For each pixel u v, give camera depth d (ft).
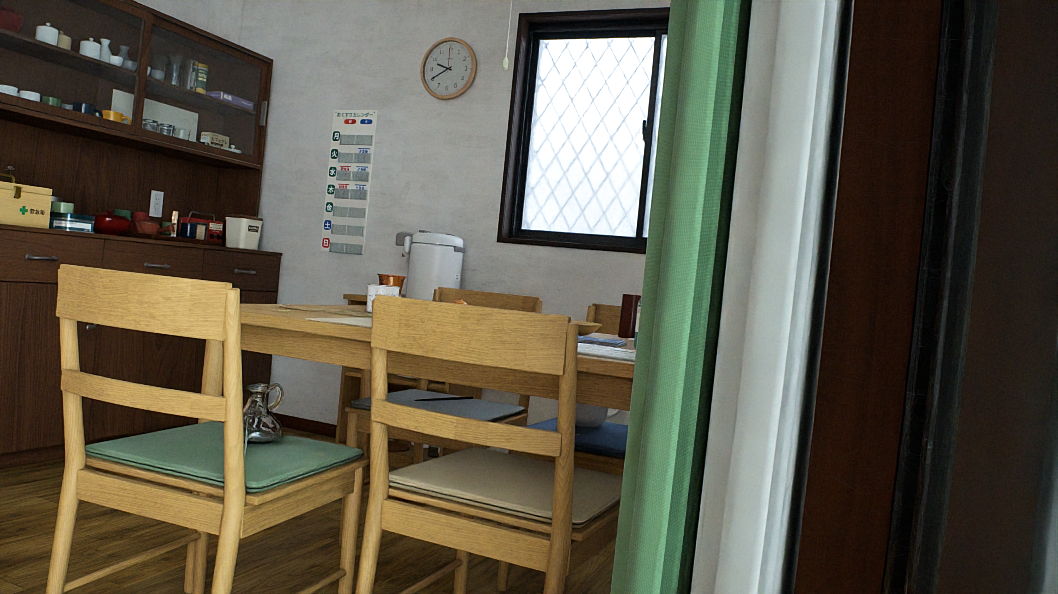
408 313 4.487
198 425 5.760
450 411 7.398
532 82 11.603
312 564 7.070
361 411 7.493
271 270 12.457
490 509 4.678
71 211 9.955
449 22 11.734
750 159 2.544
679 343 2.636
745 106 2.573
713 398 2.611
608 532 4.928
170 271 10.606
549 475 5.247
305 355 5.828
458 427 4.393
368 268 12.184
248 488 4.484
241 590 6.349
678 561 2.696
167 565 6.681
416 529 4.706
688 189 2.646
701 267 2.698
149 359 10.418
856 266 2.428
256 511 4.494
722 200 2.749
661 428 2.665
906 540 2.326
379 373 4.695
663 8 10.469
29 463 9.150
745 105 2.573
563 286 10.959
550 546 4.328
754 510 2.407
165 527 7.591
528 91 11.609
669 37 2.826
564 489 4.257
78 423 4.721
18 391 8.747
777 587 2.526
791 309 2.377
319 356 5.779
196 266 11.023
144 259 10.192
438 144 11.759
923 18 2.366
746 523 2.420
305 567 6.982
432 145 11.798
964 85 1.917
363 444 8.185
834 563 2.433
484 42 11.504
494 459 5.583
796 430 2.517
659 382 2.681
